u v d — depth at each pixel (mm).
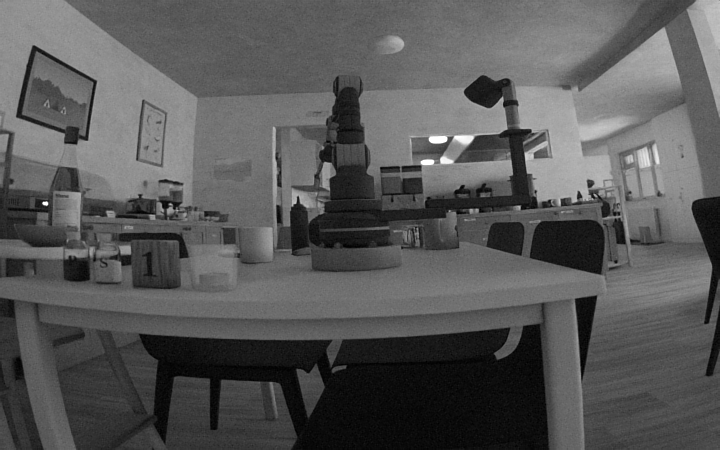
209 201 4308
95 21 2664
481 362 929
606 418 1185
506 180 4746
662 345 1868
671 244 6609
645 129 7921
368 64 4091
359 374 857
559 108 5076
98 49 2763
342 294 494
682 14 3094
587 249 731
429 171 4686
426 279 607
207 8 2751
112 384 1391
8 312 1290
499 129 4916
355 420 616
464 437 552
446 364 927
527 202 926
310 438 536
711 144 2873
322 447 502
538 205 4697
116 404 1197
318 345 1122
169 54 3409
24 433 670
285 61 3842
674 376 1450
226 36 3213
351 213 809
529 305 513
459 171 4721
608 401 1323
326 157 1117
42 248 493
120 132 3055
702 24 3012
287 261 989
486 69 4460
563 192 4772
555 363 483
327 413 643
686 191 6474
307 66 4011
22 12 1928
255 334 464
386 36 3460
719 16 3400
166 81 3894
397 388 784
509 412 651
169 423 1123
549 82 5032
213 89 4411
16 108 1913
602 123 7633
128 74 3201
